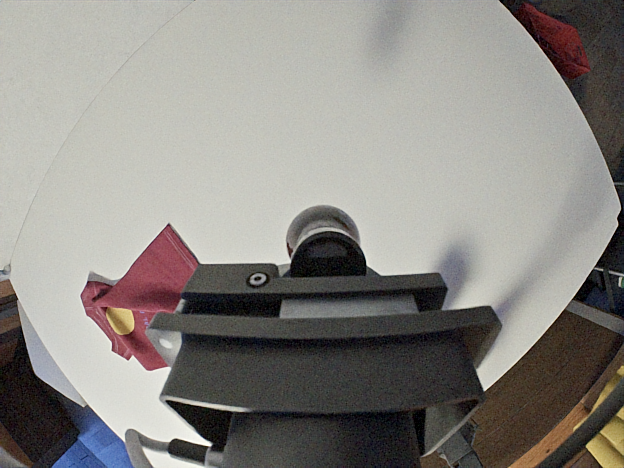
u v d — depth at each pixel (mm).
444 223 511
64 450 1320
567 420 630
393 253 519
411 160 498
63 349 570
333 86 483
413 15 456
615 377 512
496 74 468
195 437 587
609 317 779
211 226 518
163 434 591
